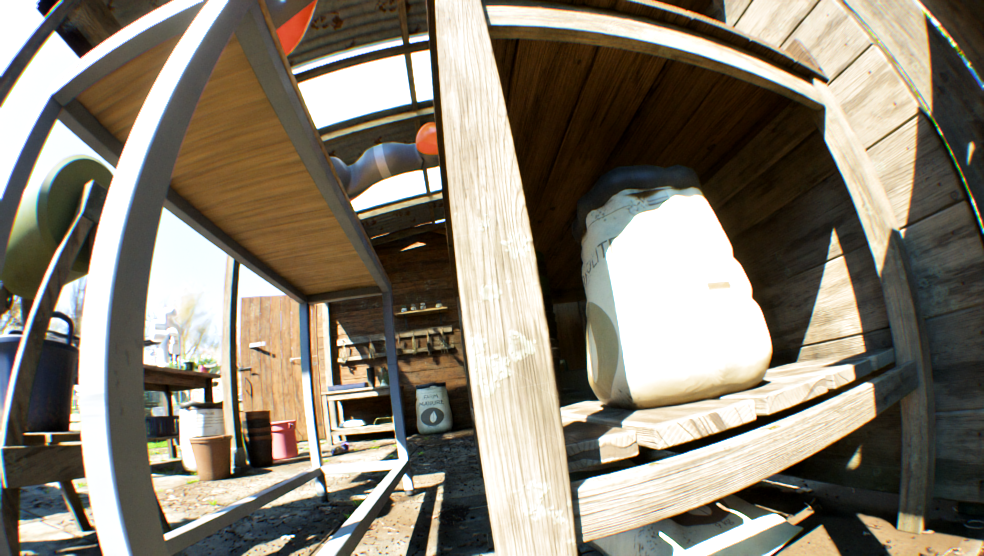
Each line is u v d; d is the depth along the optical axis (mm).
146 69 214
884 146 283
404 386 3953
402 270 4161
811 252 507
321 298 1255
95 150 252
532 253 214
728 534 396
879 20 195
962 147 162
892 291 303
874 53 218
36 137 121
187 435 1624
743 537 388
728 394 351
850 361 335
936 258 243
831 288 473
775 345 644
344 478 1579
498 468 192
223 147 429
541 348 205
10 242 243
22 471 182
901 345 295
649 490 207
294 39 500
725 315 332
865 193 315
